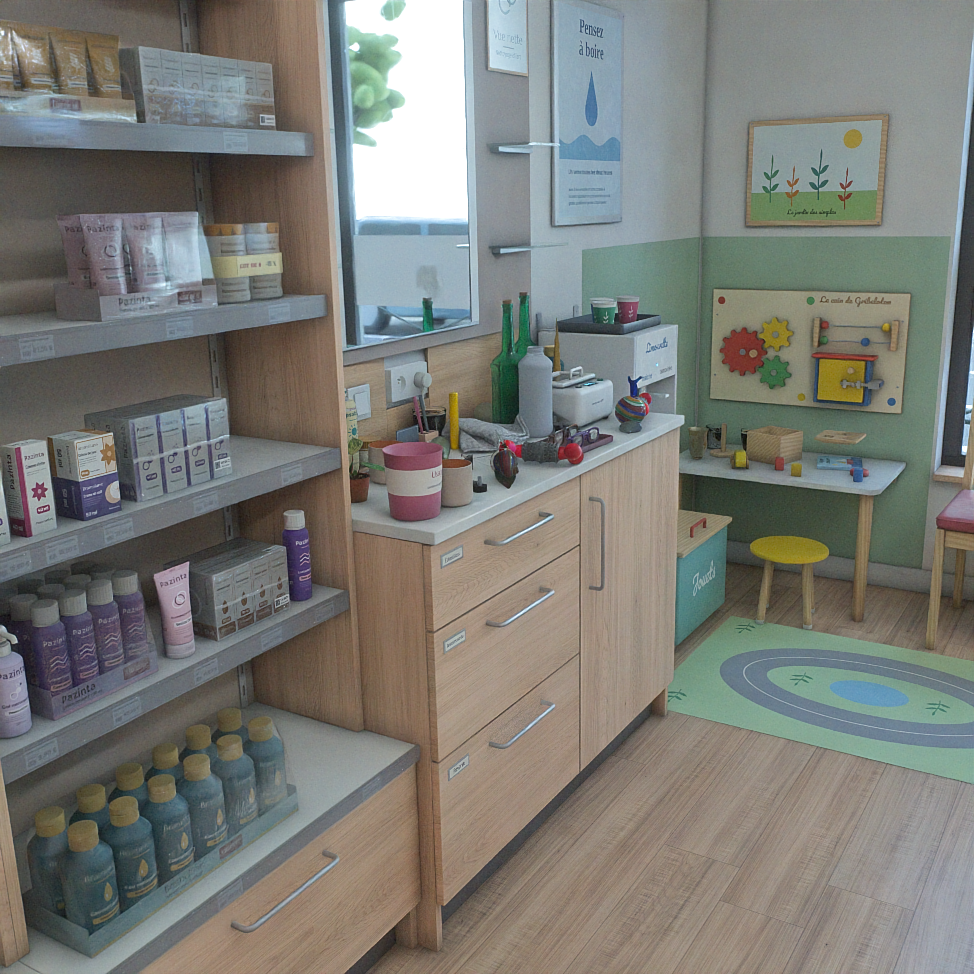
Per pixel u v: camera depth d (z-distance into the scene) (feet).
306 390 6.530
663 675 9.989
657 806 8.796
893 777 9.154
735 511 14.433
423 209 8.424
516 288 9.852
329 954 6.284
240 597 6.091
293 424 6.652
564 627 8.073
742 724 10.116
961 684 10.835
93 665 5.269
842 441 12.560
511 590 7.302
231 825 5.723
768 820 8.566
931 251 12.412
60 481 5.131
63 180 5.690
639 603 9.281
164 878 5.344
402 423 8.653
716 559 12.430
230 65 5.667
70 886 4.899
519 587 7.394
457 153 8.730
